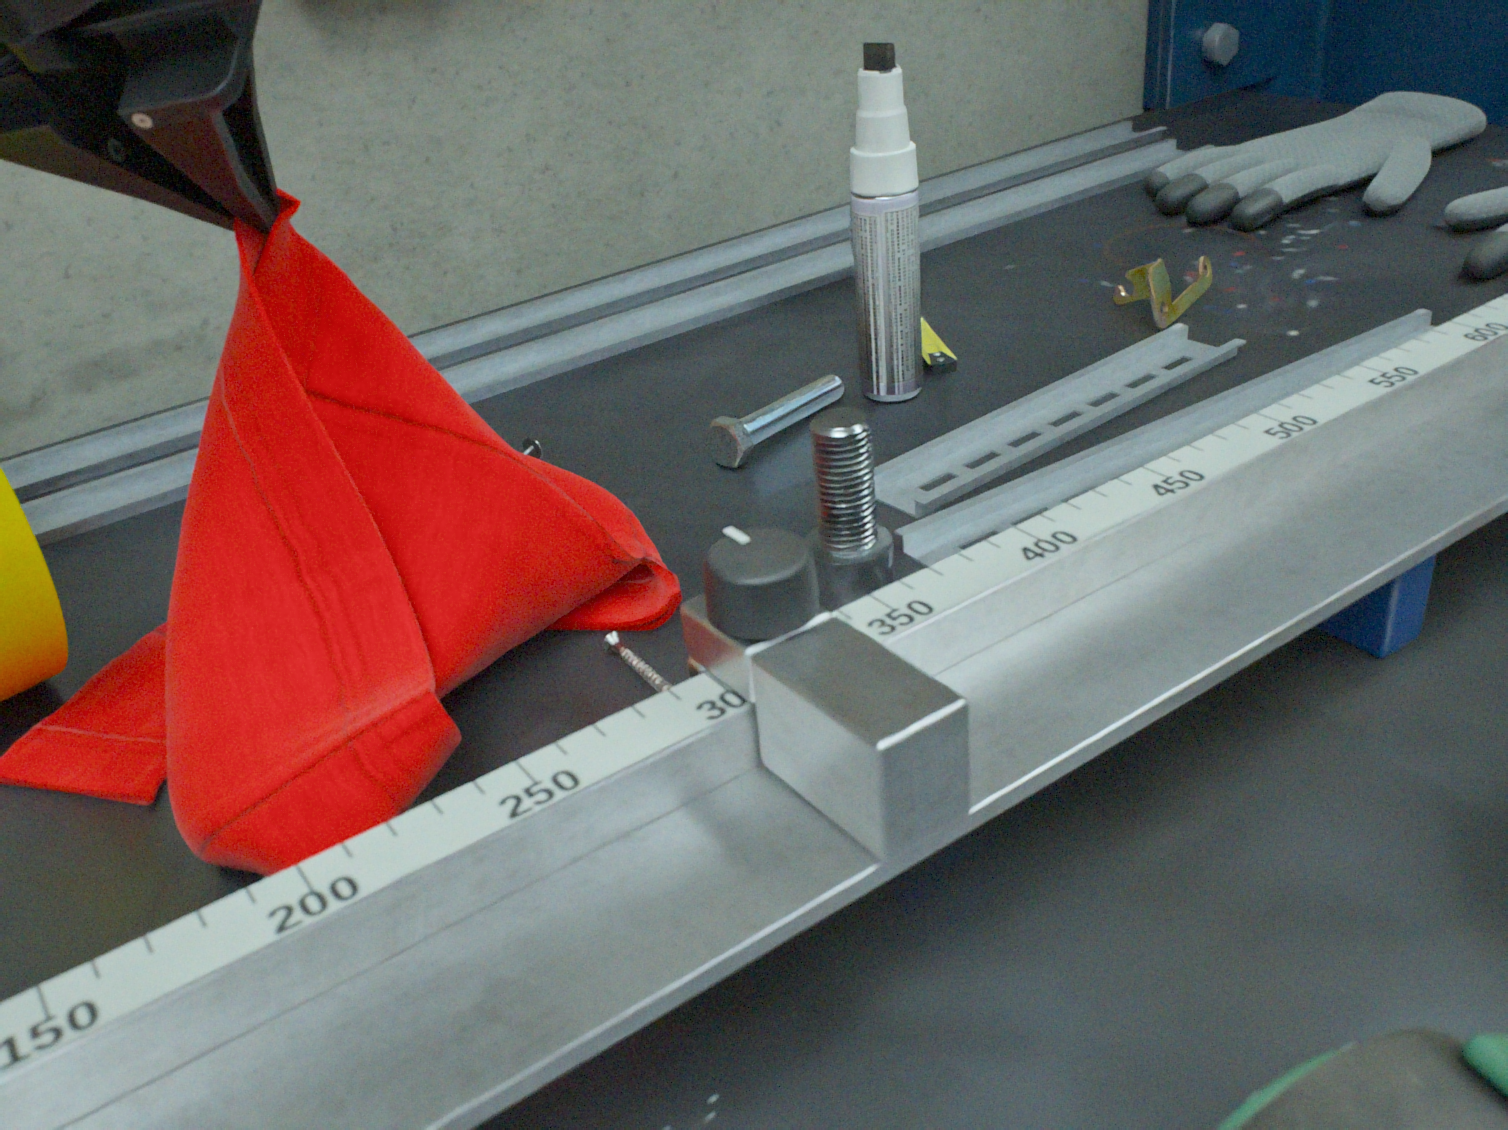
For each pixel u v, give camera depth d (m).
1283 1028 0.299
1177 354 0.612
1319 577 0.362
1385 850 0.341
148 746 0.421
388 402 0.412
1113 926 0.328
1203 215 0.752
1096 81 0.968
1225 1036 0.298
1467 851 0.338
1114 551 0.365
